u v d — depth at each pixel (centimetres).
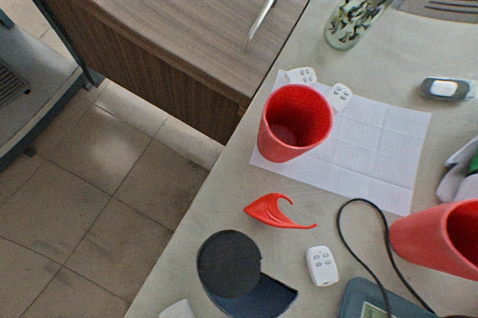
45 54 131.8
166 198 137.2
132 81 124.7
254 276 23.9
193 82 99.1
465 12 159.8
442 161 47.9
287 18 52.9
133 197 135.6
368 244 43.1
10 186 131.1
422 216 37.8
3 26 132.3
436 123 49.6
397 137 48.4
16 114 123.4
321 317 39.6
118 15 49.0
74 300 121.8
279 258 41.1
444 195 45.7
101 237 129.3
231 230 24.7
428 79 50.3
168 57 50.1
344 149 46.9
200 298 38.5
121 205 134.0
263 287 32.0
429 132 49.1
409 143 48.3
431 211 37.1
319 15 53.2
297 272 40.8
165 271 38.9
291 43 51.2
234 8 52.2
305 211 43.4
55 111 134.2
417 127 49.2
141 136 144.1
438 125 49.6
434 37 53.5
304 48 51.2
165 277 38.7
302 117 42.4
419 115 49.8
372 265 42.3
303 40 51.6
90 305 121.9
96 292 123.3
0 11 128.8
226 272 23.7
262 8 48.1
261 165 44.5
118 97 148.2
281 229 42.2
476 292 43.0
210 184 42.8
